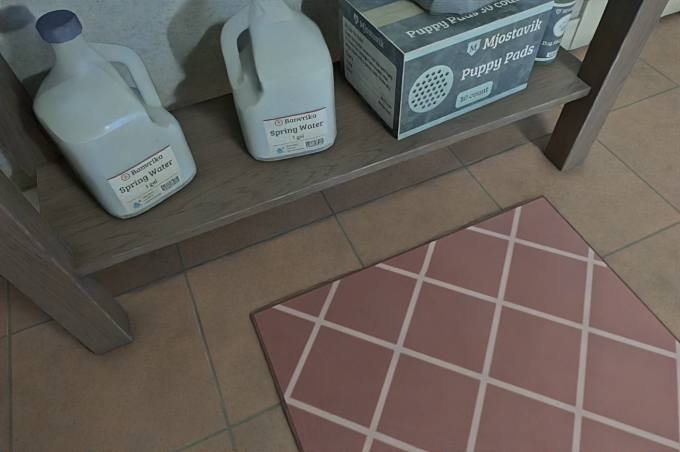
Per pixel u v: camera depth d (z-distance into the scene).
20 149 0.744
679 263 0.852
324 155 0.764
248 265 0.882
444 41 0.669
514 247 0.877
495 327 0.785
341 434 0.695
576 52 1.240
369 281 0.846
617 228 0.902
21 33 0.710
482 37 0.700
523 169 1.001
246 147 0.782
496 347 0.765
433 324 0.792
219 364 0.771
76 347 0.798
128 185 0.653
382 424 0.701
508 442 0.680
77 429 0.718
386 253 0.887
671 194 0.947
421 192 0.973
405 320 0.798
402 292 0.830
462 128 0.791
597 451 0.669
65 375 0.769
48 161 0.778
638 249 0.872
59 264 0.606
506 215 0.922
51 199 0.729
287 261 0.884
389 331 0.788
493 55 0.741
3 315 0.839
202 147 0.786
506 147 1.041
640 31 0.748
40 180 0.754
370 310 0.812
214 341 0.795
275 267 0.877
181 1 0.770
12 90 0.676
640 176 0.978
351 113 0.823
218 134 0.803
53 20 0.540
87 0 0.714
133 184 0.657
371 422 0.703
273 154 0.743
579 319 0.788
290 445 0.694
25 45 0.724
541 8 0.716
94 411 0.733
